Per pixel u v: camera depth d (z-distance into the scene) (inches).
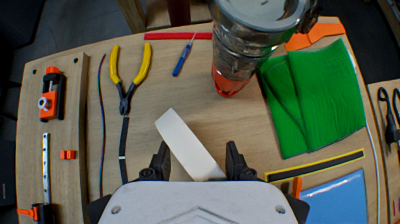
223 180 6.16
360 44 51.47
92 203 4.18
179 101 11.03
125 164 10.12
